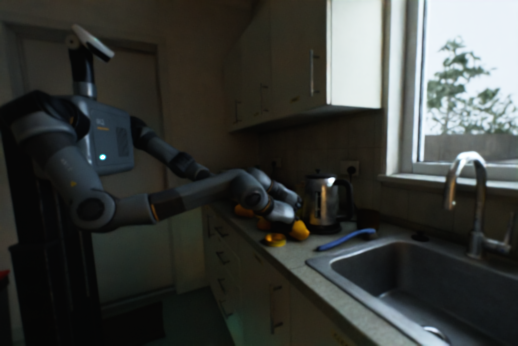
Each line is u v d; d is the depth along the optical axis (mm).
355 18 862
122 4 1619
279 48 1107
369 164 1042
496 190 647
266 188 777
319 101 877
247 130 1837
